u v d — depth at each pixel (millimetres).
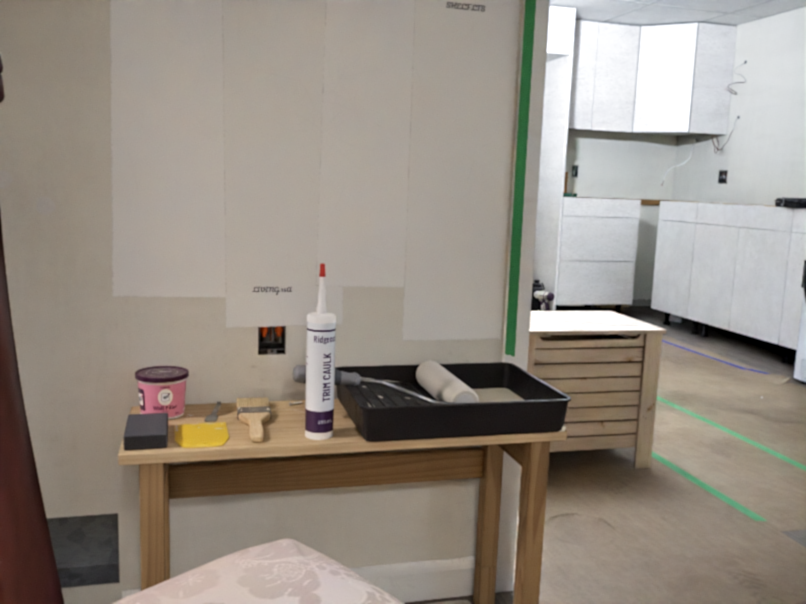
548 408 1393
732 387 3740
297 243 1531
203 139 1454
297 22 1465
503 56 1582
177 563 1570
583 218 5393
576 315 2743
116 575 1571
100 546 1605
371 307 1592
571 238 5393
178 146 1444
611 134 6038
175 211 1461
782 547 2044
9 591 249
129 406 1496
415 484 1682
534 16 1571
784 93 5062
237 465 1513
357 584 843
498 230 1639
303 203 1522
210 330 1514
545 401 1383
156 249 1463
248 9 1439
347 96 1512
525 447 1445
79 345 1454
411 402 1447
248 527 1598
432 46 1540
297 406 1517
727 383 3816
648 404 2560
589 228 5417
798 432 3058
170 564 1567
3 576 247
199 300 1499
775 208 4283
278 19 1455
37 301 1423
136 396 1496
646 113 5659
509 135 1612
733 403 3451
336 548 1657
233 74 1450
